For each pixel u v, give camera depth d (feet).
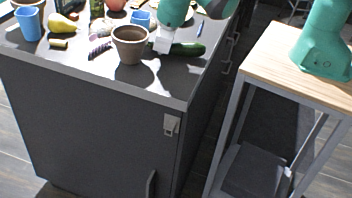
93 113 3.519
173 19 2.860
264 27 10.541
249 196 4.783
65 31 3.459
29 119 4.062
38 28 3.271
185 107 2.909
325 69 3.349
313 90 3.138
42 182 5.375
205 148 6.320
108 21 3.684
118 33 3.148
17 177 5.397
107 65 3.151
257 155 5.277
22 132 4.340
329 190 5.869
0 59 3.472
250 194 4.744
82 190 4.851
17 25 3.530
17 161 5.636
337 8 2.983
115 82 3.015
